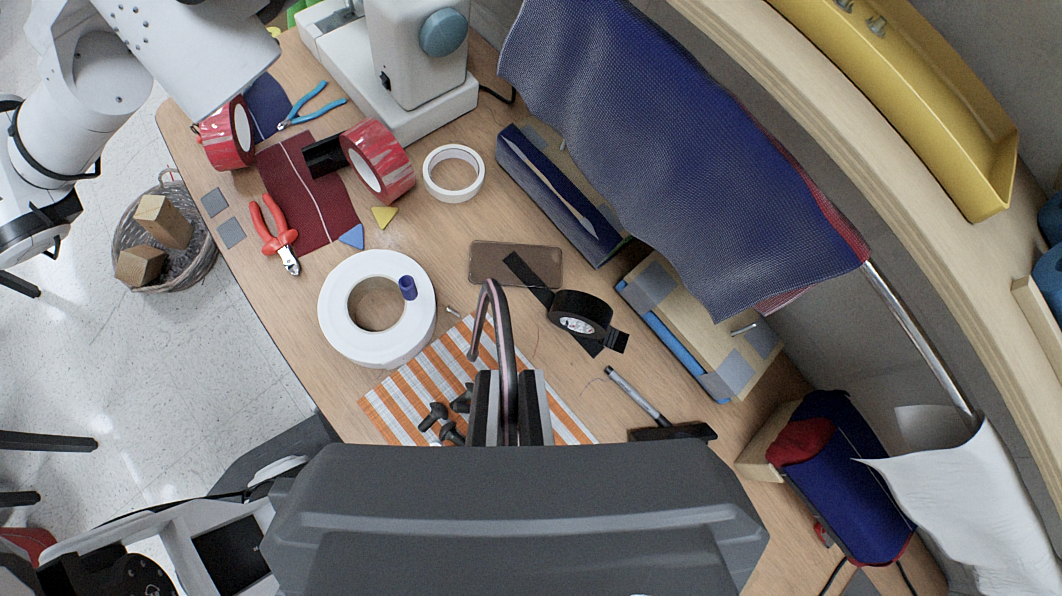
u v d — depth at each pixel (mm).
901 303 246
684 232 357
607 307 586
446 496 85
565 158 644
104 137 214
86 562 271
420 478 89
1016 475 216
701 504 83
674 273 615
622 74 300
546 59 351
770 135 262
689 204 329
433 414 557
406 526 78
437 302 629
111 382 1099
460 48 586
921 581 605
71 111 177
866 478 467
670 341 627
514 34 363
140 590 293
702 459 96
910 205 199
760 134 262
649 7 510
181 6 151
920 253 205
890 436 599
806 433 497
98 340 1127
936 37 243
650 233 390
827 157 451
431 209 673
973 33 250
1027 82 233
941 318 430
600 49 302
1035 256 223
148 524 345
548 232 694
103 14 140
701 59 504
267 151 653
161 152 1370
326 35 666
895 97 206
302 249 616
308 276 607
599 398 624
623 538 79
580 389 624
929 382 488
